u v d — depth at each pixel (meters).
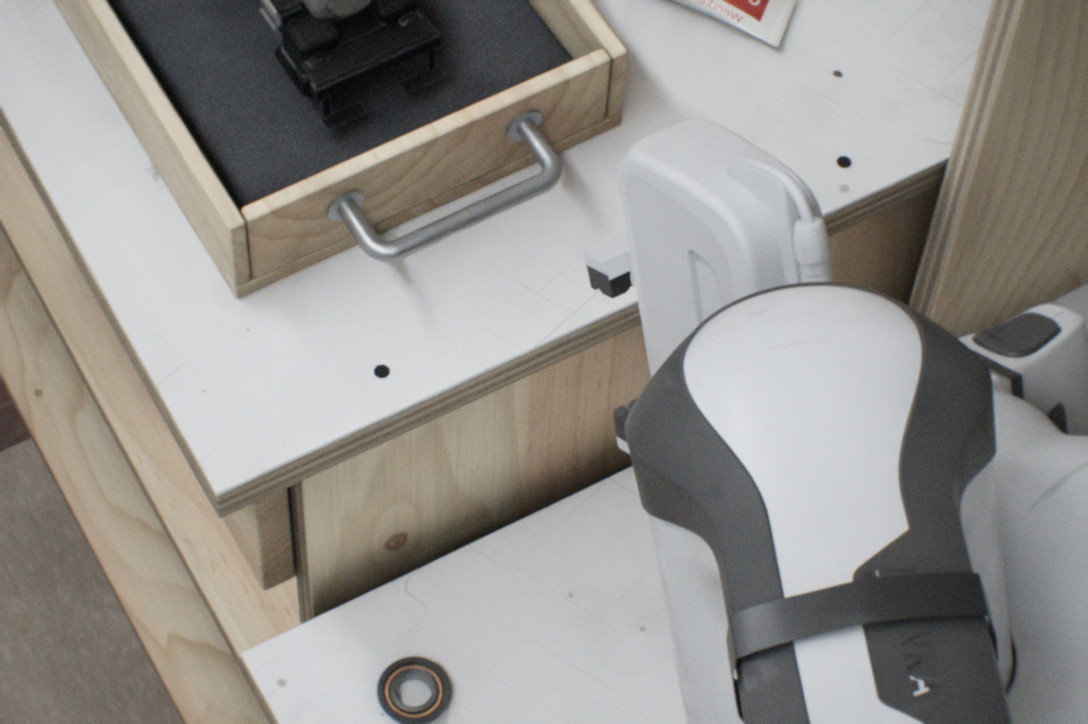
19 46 1.236
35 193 1.754
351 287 1.171
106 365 1.685
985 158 1.189
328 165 1.180
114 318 1.164
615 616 1.257
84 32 1.214
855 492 0.657
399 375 1.148
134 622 1.965
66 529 2.126
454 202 1.197
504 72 1.211
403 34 1.179
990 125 1.166
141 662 2.066
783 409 0.680
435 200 1.188
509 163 1.199
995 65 1.135
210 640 1.960
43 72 1.228
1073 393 0.883
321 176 1.135
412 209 1.185
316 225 1.152
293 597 1.603
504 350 1.156
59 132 1.210
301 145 1.185
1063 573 0.751
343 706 1.227
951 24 1.264
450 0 1.233
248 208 1.124
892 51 1.254
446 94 1.203
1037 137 1.200
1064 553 0.754
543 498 1.312
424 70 1.197
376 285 1.172
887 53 1.253
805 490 0.660
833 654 0.615
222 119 1.191
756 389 0.688
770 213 0.859
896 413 0.677
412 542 1.275
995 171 1.205
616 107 1.209
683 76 1.241
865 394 0.680
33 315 2.105
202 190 1.131
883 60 1.251
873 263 1.297
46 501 2.139
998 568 0.723
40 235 1.737
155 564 1.992
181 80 1.202
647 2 1.264
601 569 1.270
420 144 1.147
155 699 2.050
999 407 0.822
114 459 2.038
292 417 1.135
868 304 0.710
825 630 0.617
